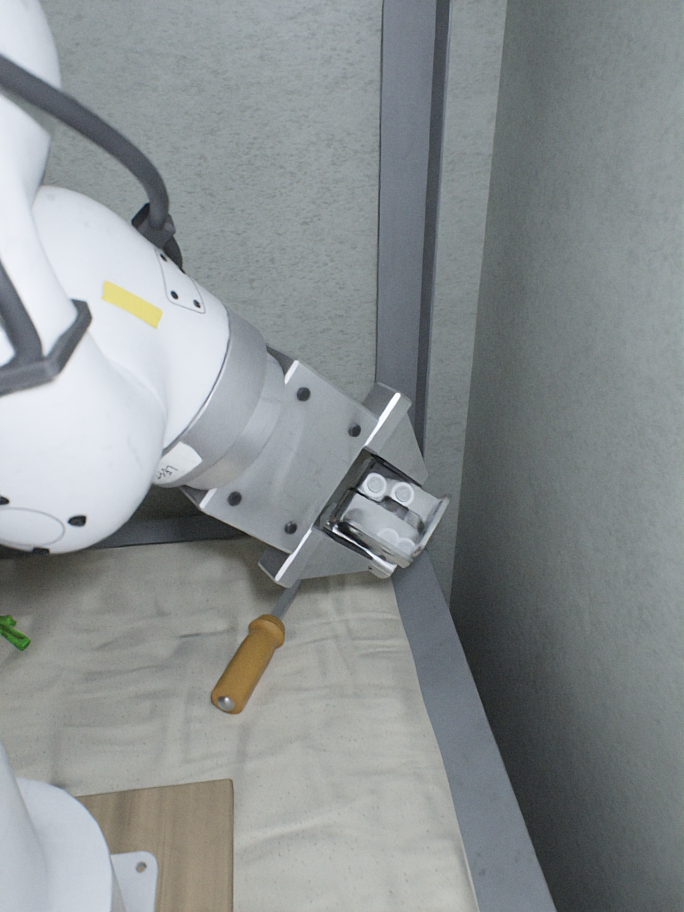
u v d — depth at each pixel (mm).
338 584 563
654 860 378
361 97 506
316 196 536
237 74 489
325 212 543
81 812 317
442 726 459
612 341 378
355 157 525
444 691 481
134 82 484
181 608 544
